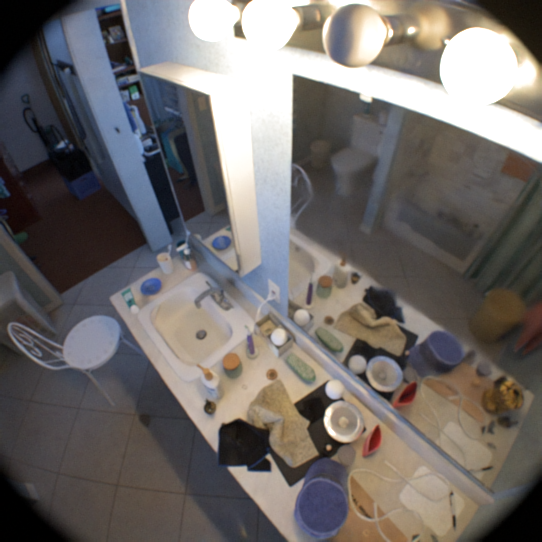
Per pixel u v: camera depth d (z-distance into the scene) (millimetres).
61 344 2313
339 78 509
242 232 999
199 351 1492
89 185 3648
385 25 333
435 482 963
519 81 290
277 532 1514
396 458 1030
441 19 313
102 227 3261
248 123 764
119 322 2446
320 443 1076
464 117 394
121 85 4315
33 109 3798
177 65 841
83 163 3452
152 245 2916
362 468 1016
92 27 1574
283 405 1170
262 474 1017
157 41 865
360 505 935
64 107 3668
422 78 381
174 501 1620
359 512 921
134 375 2144
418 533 863
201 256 1726
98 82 1806
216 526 1537
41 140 4276
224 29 468
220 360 1308
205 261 1700
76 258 2955
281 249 1010
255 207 974
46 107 4062
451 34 316
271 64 602
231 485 1680
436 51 343
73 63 1655
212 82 702
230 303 1475
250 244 1069
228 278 1569
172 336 1545
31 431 1852
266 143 764
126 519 1542
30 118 3979
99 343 1836
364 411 1149
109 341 1845
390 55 390
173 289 1559
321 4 414
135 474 1713
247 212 960
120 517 1547
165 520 1551
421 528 873
